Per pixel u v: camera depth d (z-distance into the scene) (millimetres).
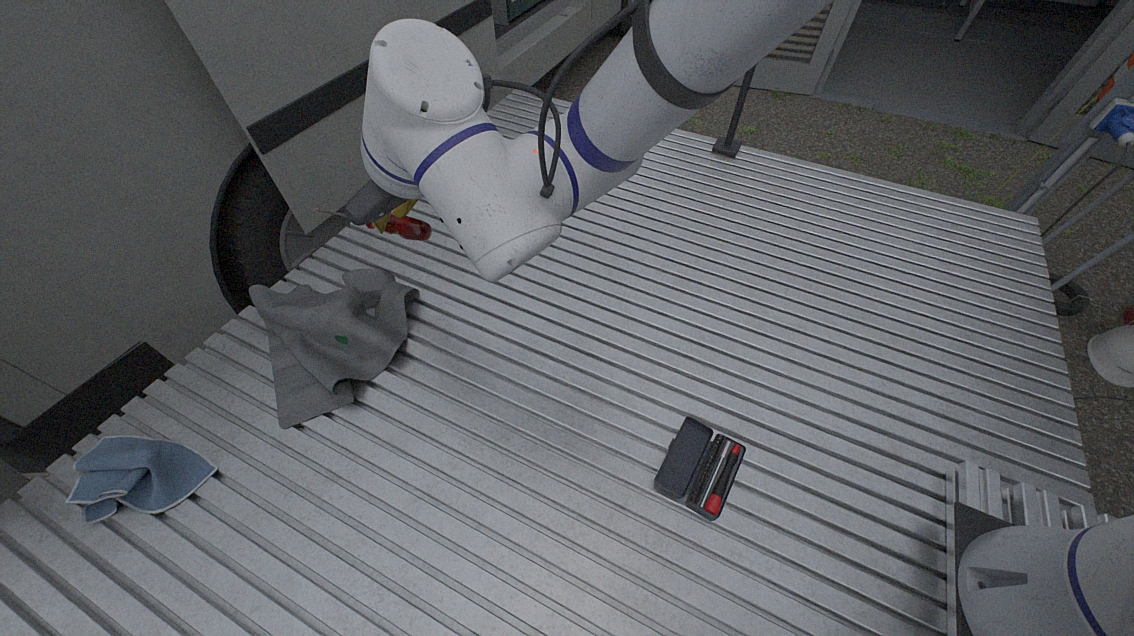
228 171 1306
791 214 967
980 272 865
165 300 1280
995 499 567
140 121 1091
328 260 872
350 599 541
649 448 646
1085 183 2572
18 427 1104
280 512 601
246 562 554
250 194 1428
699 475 606
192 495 614
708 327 780
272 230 1519
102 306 1155
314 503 608
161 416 671
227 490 606
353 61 1423
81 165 1026
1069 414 684
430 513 590
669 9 309
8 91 896
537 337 764
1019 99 3162
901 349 756
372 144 460
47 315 1067
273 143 1282
